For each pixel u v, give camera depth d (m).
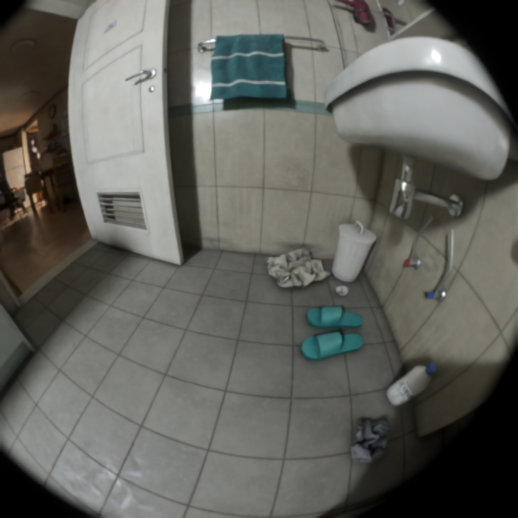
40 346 0.447
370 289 0.761
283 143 0.806
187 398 0.413
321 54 0.529
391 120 0.167
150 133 0.722
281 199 0.939
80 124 0.842
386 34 0.307
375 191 0.779
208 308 0.754
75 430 0.219
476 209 0.172
